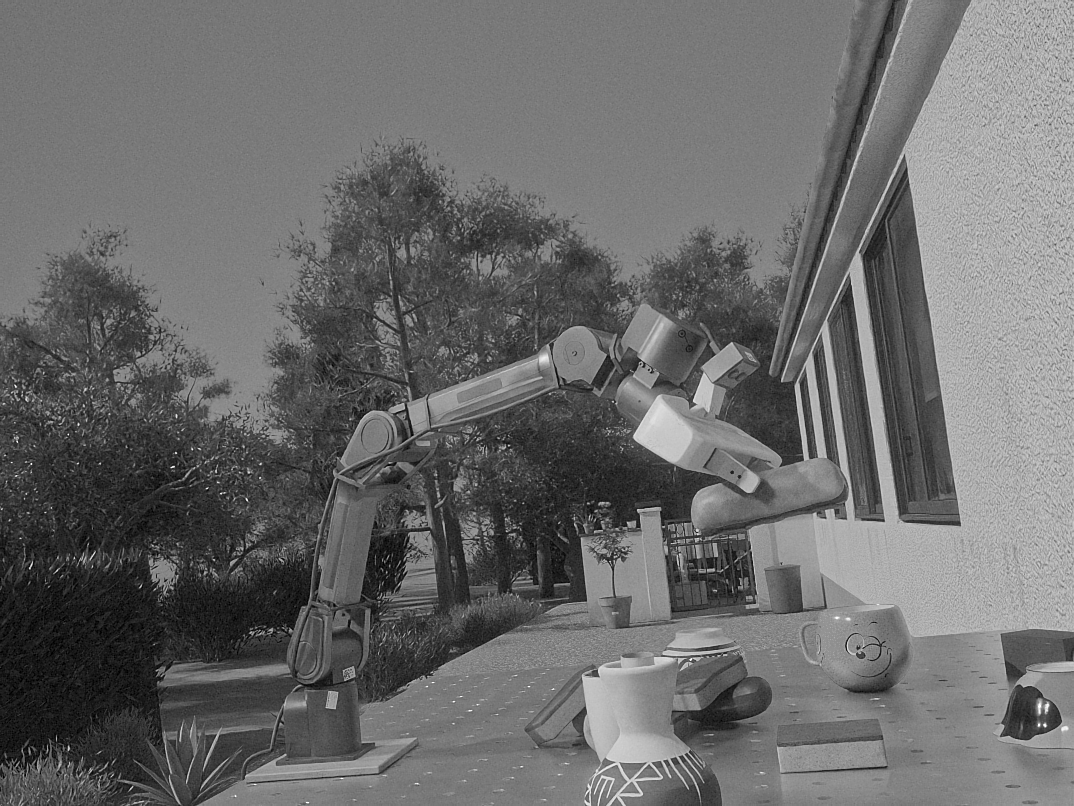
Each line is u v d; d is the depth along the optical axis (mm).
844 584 8585
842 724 1072
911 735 1141
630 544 11481
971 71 2941
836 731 1046
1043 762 975
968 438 3525
